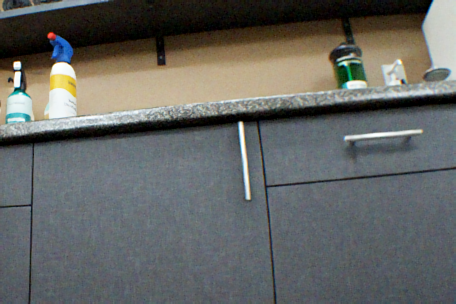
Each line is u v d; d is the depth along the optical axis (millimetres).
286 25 1693
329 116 1150
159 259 1153
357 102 1115
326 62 1616
